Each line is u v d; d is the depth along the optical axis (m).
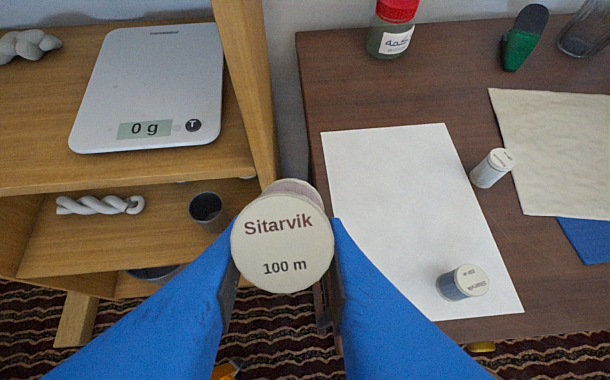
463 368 0.051
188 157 0.322
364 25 0.497
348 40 0.461
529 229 0.308
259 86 0.237
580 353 0.908
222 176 0.324
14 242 0.623
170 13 0.451
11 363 0.915
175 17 0.457
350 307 0.064
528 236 0.305
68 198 0.662
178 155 0.323
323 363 0.904
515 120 0.373
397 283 0.284
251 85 0.211
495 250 0.298
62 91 0.373
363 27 0.476
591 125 0.368
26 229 0.654
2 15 0.432
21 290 1.021
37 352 0.929
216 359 0.913
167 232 0.661
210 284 0.069
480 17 0.503
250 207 0.073
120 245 0.648
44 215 0.685
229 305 0.074
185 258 0.632
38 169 0.317
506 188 0.332
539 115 0.377
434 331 0.058
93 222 0.675
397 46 0.413
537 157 0.347
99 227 0.669
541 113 0.379
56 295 1.011
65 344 0.885
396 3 0.375
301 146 0.794
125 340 0.054
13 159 0.323
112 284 0.942
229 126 0.342
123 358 0.051
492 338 0.261
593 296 0.276
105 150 0.308
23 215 0.650
